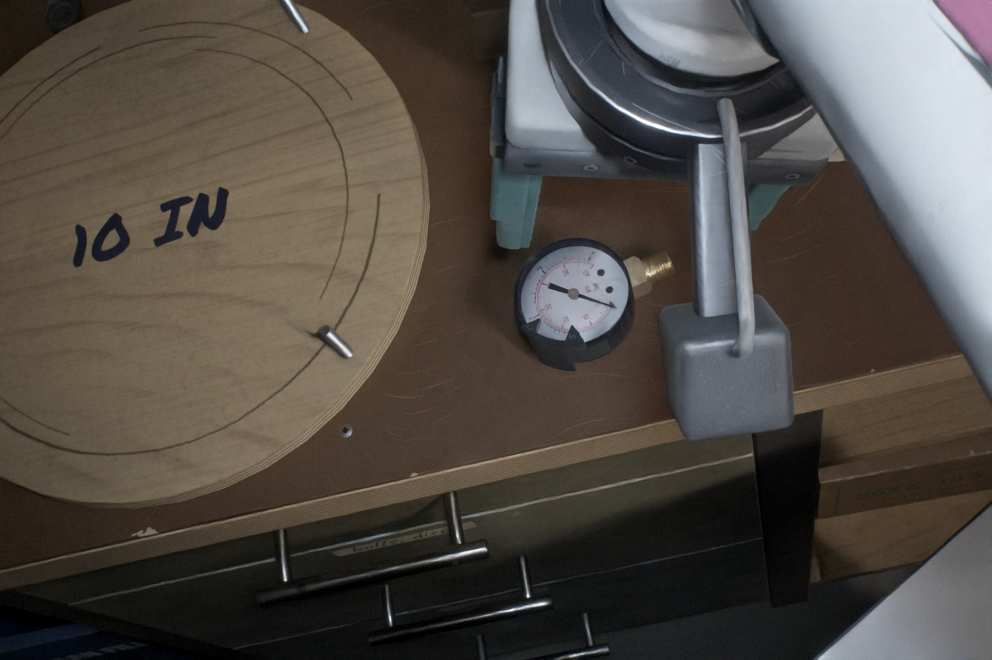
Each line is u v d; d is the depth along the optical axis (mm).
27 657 1122
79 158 670
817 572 1266
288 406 594
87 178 664
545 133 301
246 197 639
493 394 587
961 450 1115
